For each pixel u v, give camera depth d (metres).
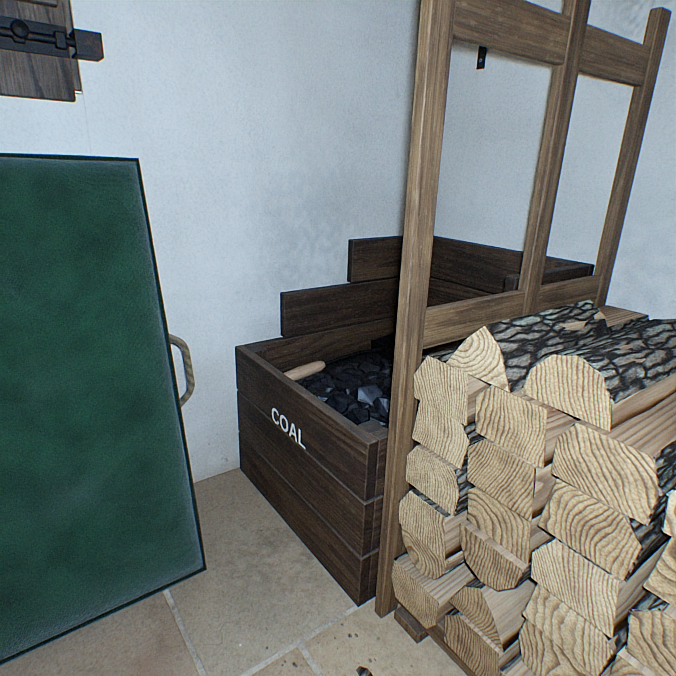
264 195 1.070
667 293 0.909
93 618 0.784
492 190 1.179
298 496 0.983
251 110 0.998
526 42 0.642
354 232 1.247
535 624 0.604
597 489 0.495
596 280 0.952
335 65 1.080
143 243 0.796
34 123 0.794
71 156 0.736
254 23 0.952
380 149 1.219
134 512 0.801
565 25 0.678
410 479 0.746
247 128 1.004
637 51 0.803
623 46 0.775
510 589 0.686
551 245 1.080
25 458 0.709
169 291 1.008
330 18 1.041
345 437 0.797
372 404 1.026
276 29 0.980
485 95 1.150
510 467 0.578
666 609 0.465
